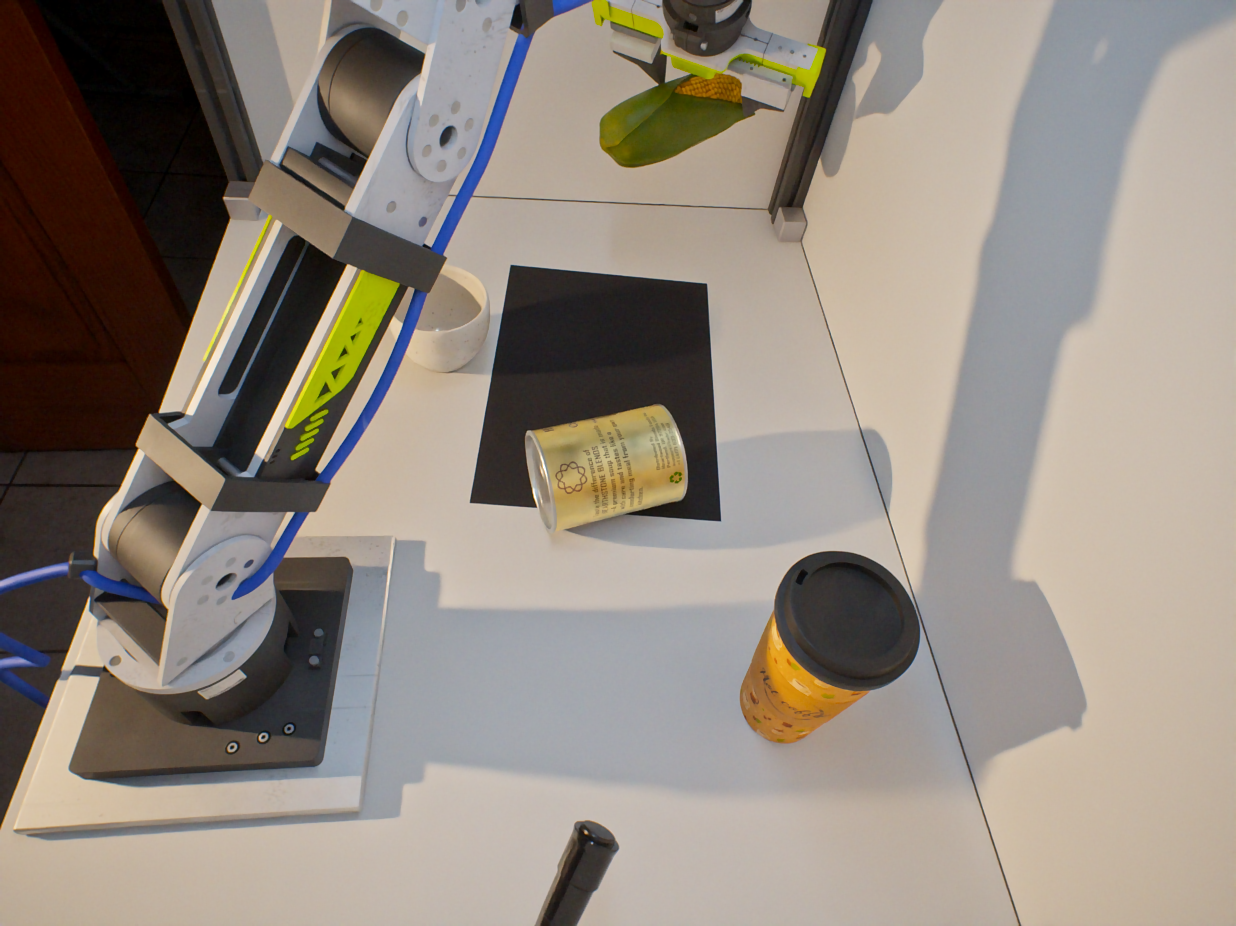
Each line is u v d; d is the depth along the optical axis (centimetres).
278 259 39.9
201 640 42.7
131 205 105.3
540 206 86.9
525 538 61.4
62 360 125.1
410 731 51.7
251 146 78.8
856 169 73.3
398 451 65.1
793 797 51.8
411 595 57.5
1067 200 44.6
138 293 114.6
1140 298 39.2
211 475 38.1
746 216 89.8
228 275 75.2
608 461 57.3
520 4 35.4
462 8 33.1
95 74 213.9
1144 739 39.0
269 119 77.8
